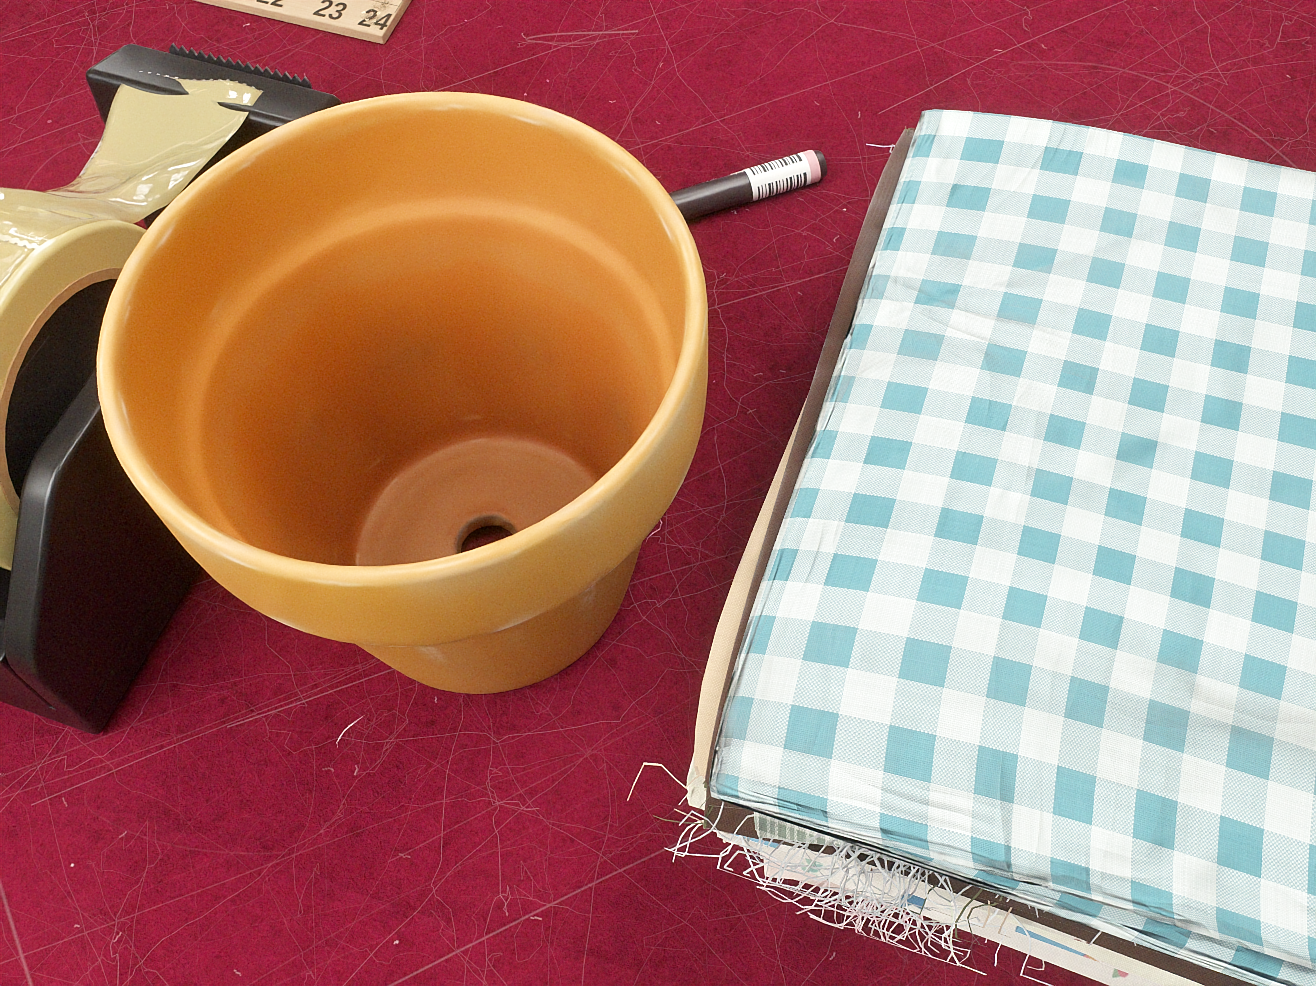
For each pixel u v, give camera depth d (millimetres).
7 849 400
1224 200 375
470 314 413
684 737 407
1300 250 367
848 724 303
